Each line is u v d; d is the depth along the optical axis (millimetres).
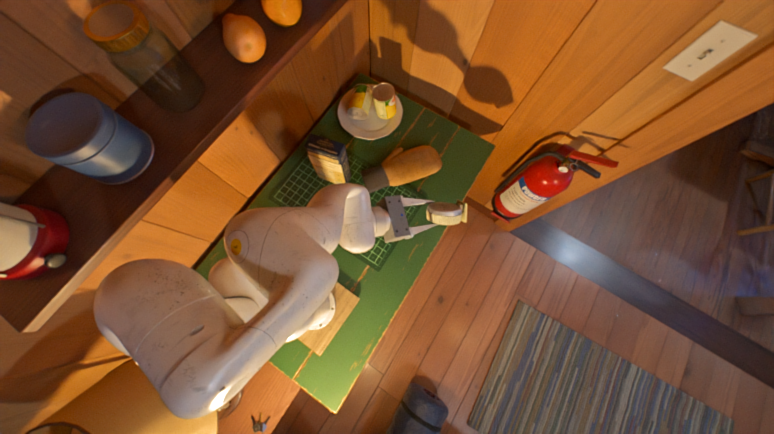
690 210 1730
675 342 1506
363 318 820
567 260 1632
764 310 1448
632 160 831
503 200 1170
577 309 1553
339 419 1390
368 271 860
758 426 1392
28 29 340
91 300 623
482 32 789
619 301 1567
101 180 411
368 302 833
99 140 357
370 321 818
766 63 512
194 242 818
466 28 804
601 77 709
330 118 1020
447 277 1599
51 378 641
